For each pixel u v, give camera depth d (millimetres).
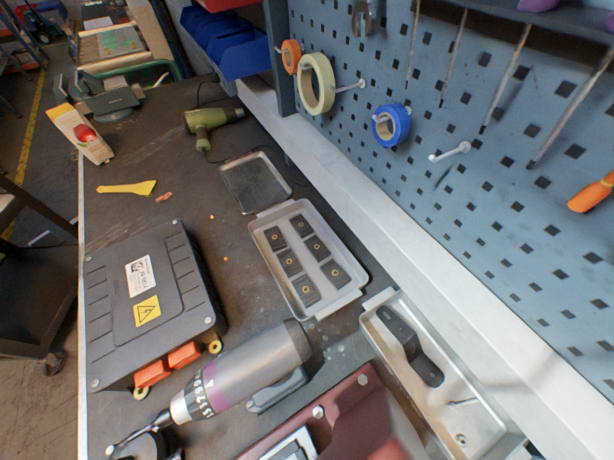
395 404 297
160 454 368
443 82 285
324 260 614
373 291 566
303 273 596
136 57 1551
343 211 566
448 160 324
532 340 332
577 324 270
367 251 628
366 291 566
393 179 438
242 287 586
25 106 3106
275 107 727
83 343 526
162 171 853
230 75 652
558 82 202
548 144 207
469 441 404
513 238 292
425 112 323
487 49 234
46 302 1329
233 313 550
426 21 272
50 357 1238
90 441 429
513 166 258
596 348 264
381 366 476
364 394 427
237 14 774
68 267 1453
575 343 281
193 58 2104
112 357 429
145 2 1202
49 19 4596
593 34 146
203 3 523
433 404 435
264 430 428
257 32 676
